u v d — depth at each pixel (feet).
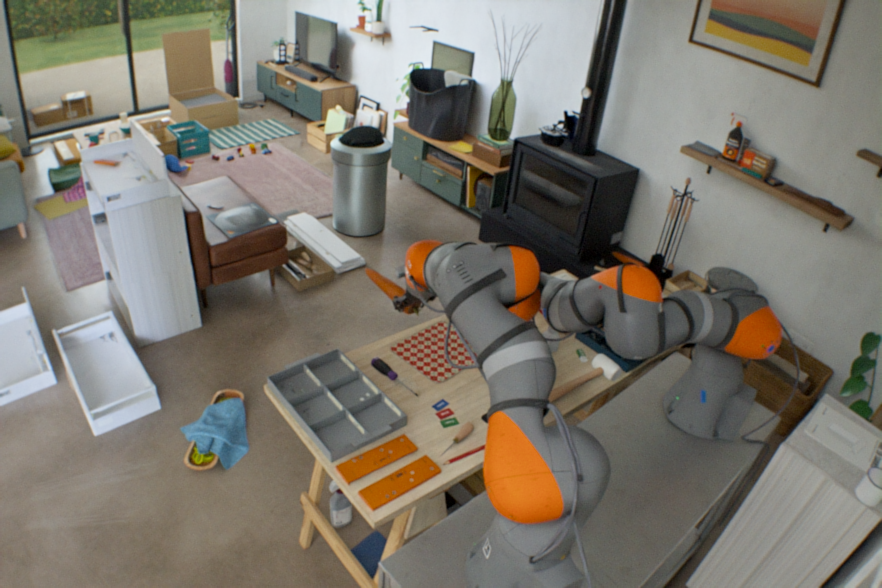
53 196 14.283
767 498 5.647
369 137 12.793
